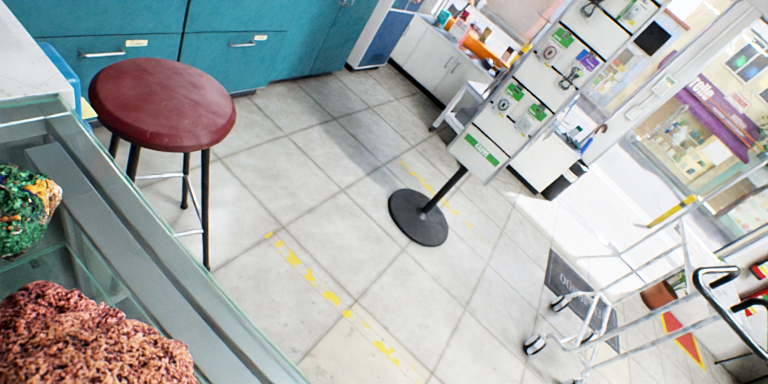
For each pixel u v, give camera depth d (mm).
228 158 1558
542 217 3011
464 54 2984
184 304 232
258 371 232
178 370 154
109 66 685
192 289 242
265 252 1359
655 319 3005
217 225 1315
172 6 1107
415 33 3118
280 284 1305
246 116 1805
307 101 2205
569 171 3127
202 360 216
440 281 1791
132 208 253
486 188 2763
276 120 1918
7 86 246
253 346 240
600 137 3068
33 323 150
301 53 2019
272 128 1856
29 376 118
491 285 1995
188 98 747
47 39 874
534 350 1729
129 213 250
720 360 3252
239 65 1600
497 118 1475
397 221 1883
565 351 1603
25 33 286
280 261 1370
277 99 2049
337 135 2137
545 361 1817
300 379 243
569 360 1933
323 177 1826
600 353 2152
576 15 1177
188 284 242
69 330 144
